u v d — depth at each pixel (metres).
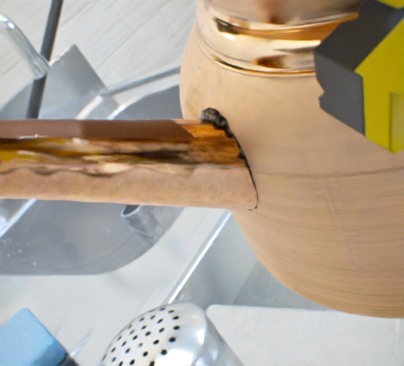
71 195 0.116
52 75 1.155
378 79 0.089
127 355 0.322
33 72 0.809
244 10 0.126
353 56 0.094
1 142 0.106
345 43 0.096
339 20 0.116
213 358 0.317
